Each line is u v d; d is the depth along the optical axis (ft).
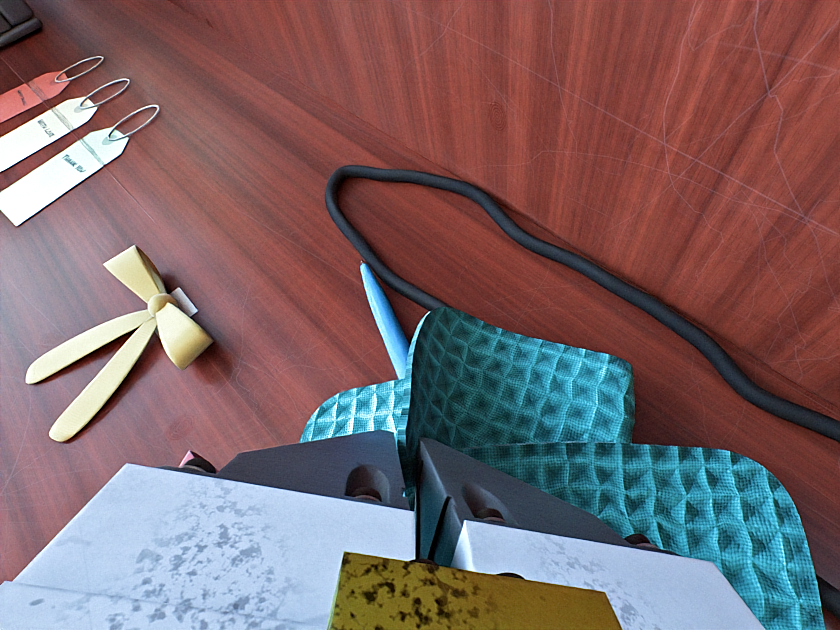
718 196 0.478
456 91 0.679
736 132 0.422
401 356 0.629
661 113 0.464
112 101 1.152
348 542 0.200
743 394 0.558
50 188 0.994
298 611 0.165
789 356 0.546
